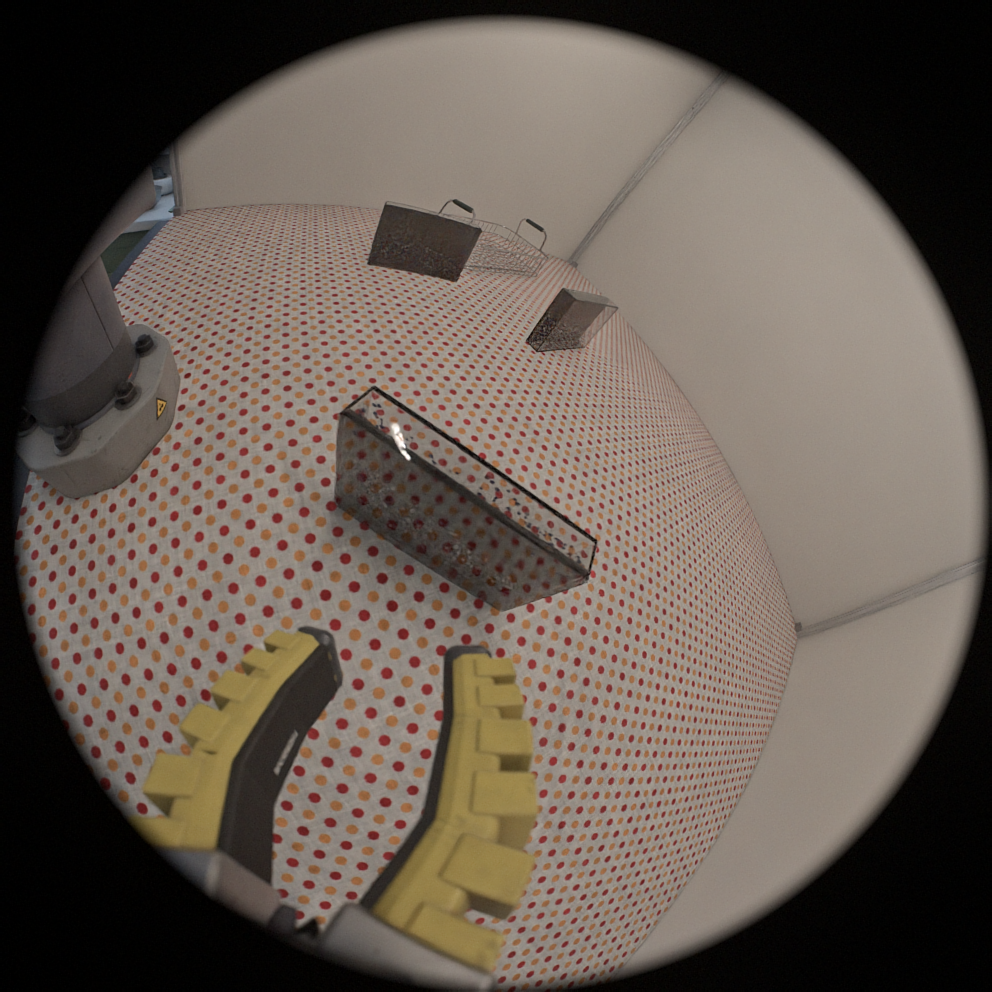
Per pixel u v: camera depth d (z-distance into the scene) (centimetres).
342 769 14.4
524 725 5.7
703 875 16.6
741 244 47.3
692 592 38.4
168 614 12.8
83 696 6.4
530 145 46.0
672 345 73.7
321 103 21.9
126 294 16.3
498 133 41.2
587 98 33.2
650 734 25.5
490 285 51.4
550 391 42.4
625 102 33.9
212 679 12.9
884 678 22.9
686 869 17.8
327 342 28.6
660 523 41.2
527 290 58.0
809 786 19.0
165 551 14.2
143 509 13.9
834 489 46.9
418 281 41.6
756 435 61.6
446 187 53.0
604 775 21.5
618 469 41.7
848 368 37.7
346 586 20.3
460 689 6.9
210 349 21.3
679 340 71.6
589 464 39.0
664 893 15.4
